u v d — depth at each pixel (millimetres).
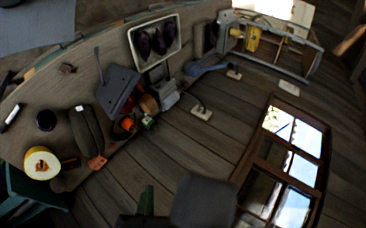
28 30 231
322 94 944
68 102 425
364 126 604
